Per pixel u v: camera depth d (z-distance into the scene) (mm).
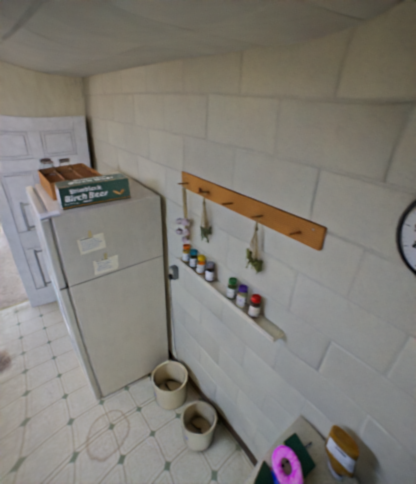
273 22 616
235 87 1040
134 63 1427
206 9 550
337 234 870
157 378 2183
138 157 1916
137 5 562
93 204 1520
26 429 1968
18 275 3544
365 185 756
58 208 1455
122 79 1803
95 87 2259
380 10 633
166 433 1920
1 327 2743
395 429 895
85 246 1524
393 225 721
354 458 957
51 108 2443
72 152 2569
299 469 1006
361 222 795
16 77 2245
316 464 1074
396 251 732
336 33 712
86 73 2062
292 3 525
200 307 1770
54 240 1407
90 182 1479
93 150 2745
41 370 2324
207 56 1110
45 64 1723
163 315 2162
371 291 821
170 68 1339
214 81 1120
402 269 730
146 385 2266
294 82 839
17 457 1870
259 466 1048
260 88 950
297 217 959
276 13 565
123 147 2087
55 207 1467
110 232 1589
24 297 3163
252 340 1401
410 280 720
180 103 1352
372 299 825
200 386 2141
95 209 1478
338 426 1006
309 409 1186
